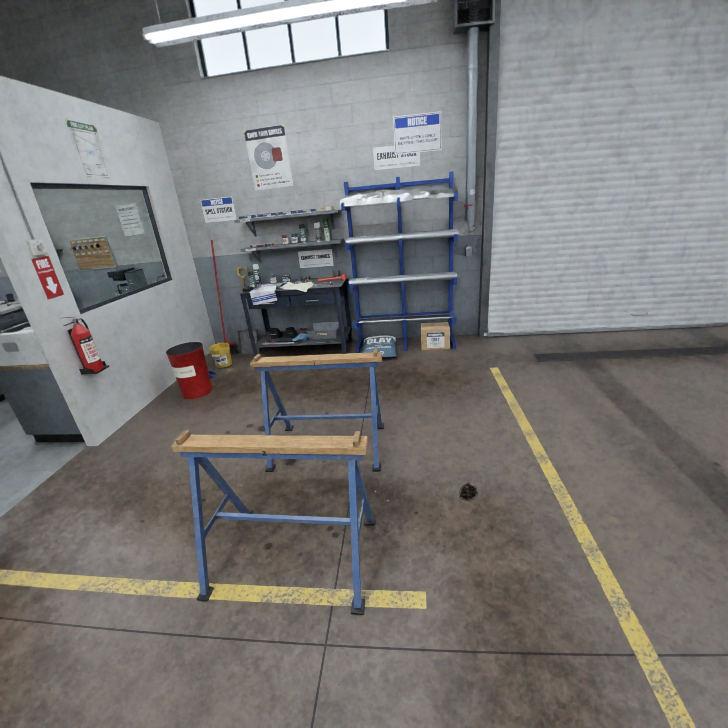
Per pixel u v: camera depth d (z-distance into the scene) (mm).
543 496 2138
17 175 2442
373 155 3932
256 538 2044
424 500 2198
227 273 4627
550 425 2768
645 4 3173
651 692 1248
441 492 2245
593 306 4302
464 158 3864
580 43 3336
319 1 2684
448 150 3847
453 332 4678
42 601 1772
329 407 3309
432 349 4323
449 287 4368
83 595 1790
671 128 3534
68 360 2806
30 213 2533
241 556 1942
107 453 2930
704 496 2013
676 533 1821
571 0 3220
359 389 3576
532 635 1466
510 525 1975
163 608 1704
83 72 3829
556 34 3326
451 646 1459
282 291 4061
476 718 1239
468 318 4584
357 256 4395
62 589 1828
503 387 3362
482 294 4348
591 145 3661
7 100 2372
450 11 3361
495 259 4195
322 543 1978
